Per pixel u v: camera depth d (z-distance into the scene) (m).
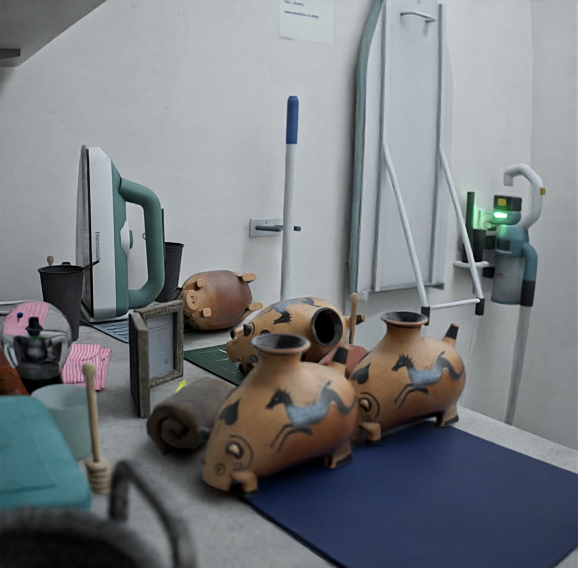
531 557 0.386
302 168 1.419
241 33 1.275
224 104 1.283
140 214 1.221
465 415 0.668
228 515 0.458
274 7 1.307
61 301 0.856
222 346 0.896
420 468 0.535
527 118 1.875
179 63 1.210
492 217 1.770
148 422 0.550
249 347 0.751
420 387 0.581
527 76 1.850
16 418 0.427
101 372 0.753
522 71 1.831
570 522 0.427
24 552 0.293
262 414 0.482
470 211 1.712
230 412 0.493
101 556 0.295
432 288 1.727
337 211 1.494
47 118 1.082
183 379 0.760
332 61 1.417
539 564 0.376
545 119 1.845
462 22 1.645
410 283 1.593
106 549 0.291
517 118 1.844
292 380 0.502
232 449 0.467
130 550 0.273
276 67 1.337
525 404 1.982
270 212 1.390
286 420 0.481
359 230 1.476
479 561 0.387
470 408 1.932
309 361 0.758
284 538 0.429
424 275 1.618
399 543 0.416
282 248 1.320
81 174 0.963
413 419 0.596
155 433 0.548
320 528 0.437
